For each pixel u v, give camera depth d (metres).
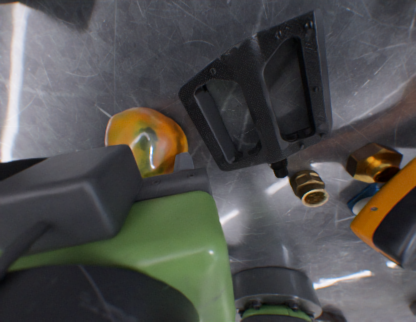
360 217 0.141
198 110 0.136
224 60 0.115
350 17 0.112
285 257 0.298
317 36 0.103
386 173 0.159
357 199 0.200
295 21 0.100
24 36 0.136
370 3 0.108
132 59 0.139
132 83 0.150
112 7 0.120
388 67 0.126
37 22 0.130
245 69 0.115
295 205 0.220
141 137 0.131
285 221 0.241
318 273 0.321
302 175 0.181
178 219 0.053
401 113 0.144
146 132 0.132
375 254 0.268
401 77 0.129
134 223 0.054
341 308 0.413
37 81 0.156
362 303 0.384
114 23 0.126
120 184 0.056
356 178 0.169
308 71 0.114
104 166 0.050
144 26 0.125
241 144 0.175
